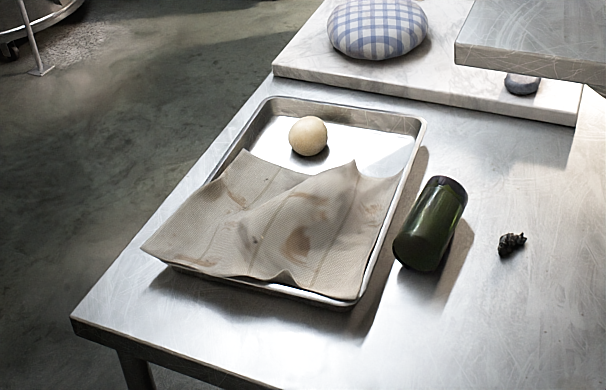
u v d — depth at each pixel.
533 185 1.126
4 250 2.287
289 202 1.063
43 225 2.370
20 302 2.103
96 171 2.584
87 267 2.198
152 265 1.048
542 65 0.646
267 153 1.243
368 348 0.902
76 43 3.400
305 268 1.011
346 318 0.943
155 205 2.408
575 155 1.177
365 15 1.423
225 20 3.476
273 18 3.454
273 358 0.901
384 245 1.045
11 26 3.189
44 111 2.936
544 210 1.078
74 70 3.192
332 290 0.963
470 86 1.314
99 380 1.864
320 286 0.980
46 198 2.482
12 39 3.212
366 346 0.905
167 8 3.634
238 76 3.043
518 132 1.238
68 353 1.941
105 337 0.969
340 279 0.987
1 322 2.047
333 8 1.612
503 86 1.306
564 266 0.987
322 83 1.410
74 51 3.333
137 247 1.081
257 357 0.904
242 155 1.218
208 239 1.053
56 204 2.452
